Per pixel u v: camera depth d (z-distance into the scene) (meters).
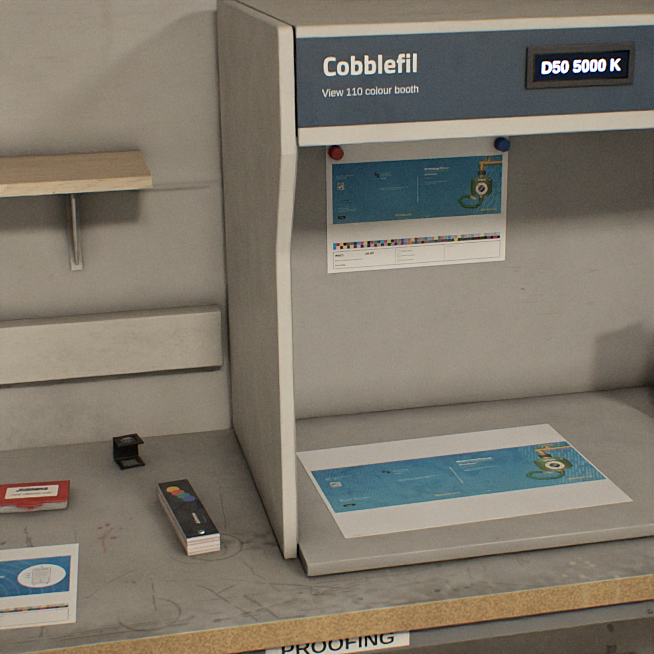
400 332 2.302
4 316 2.238
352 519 1.927
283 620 1.707
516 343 2.356
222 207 2.260
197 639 1.687
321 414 2.318
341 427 2.268
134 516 2.003
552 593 1.782
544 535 1.870
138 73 2.162
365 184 2.205
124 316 2.245
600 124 1.695
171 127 2.200
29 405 2.295
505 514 1.935
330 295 2.253
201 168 2.232
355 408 2.328
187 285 2.289
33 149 2.163
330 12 1.766
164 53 2.161
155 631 1.685
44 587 1.797
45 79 2.133
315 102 1.606
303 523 1.919
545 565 1.836
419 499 1.988
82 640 1.667
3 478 2.144
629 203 2.320
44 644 1.659
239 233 2.040
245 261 2.000
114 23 2.130
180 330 2.259
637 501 1.971
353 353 2.295
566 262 2.329
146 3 2.131
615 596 1.805
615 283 2.362
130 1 2.125
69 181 1.963
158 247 2.258
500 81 1.648
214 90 2.197
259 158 1.786
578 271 2.339
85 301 2.260
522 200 2.275
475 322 2.327
